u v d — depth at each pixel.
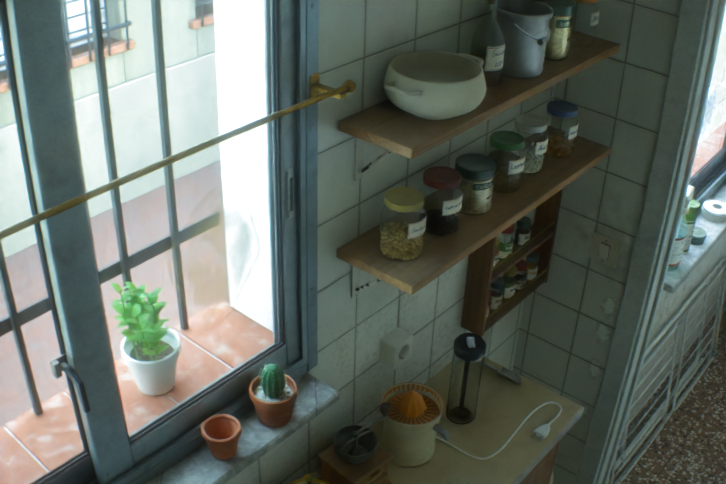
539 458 1.989
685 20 1.848
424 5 1.600
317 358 1.741
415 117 1.546
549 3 1.794
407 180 1.781
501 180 1.854
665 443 3.219
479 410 2.110
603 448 2.521
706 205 2.738
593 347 2.418
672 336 3.229
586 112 2.139
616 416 2.454
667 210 2.085
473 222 1.768
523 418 2.088
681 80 1.915
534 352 2.577
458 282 2.139
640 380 3.064
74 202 1.047
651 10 1.908
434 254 1.660
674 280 2.414
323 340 1.756
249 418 1.610
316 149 1.492
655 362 3.156
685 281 3.057
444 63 1.620
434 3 1.623
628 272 2.228
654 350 2.908
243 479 1.714
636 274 2.210
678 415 3.357
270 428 1.590
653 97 1.996
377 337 1.924
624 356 2.338
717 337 3.583
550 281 2.431
